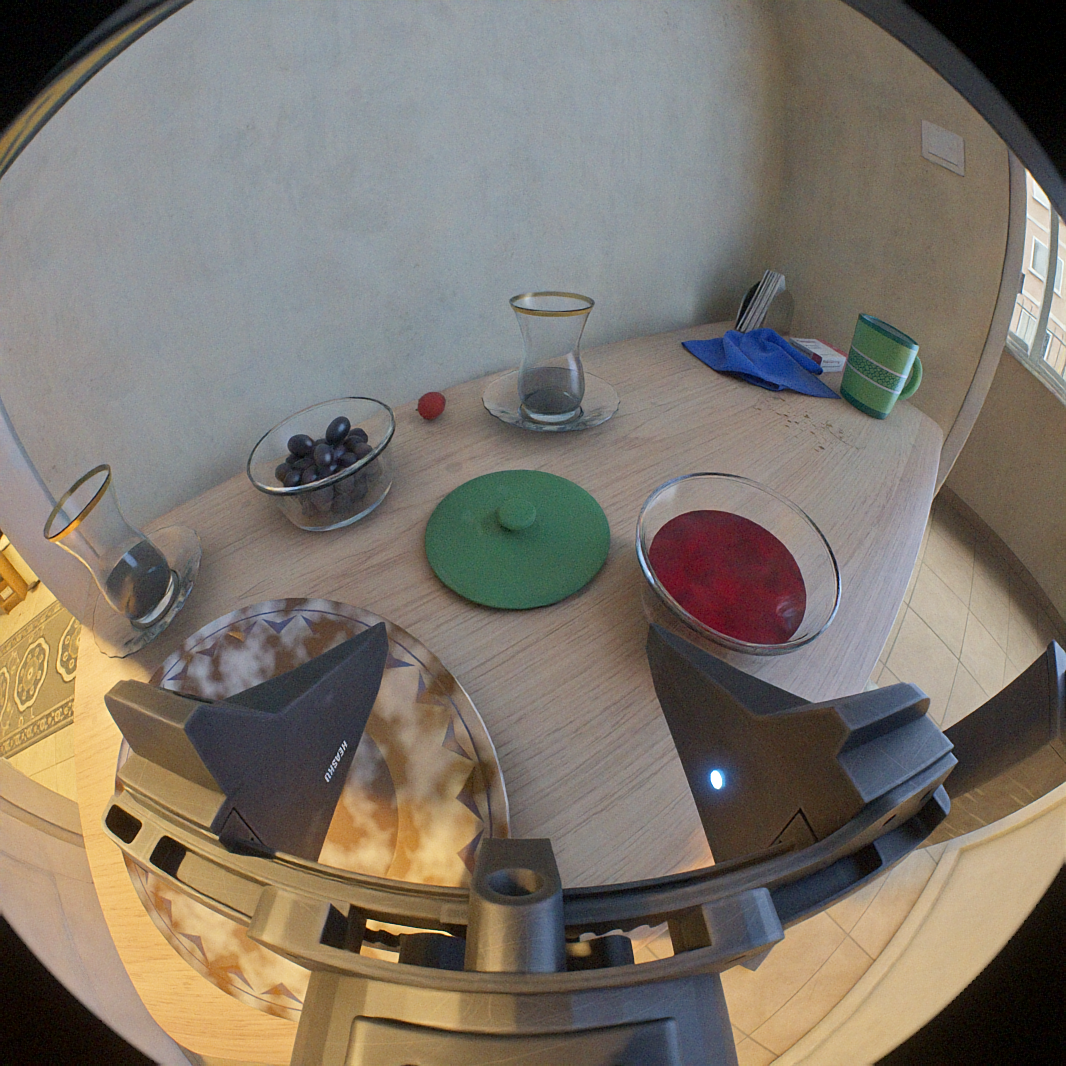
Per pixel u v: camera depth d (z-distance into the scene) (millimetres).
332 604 178
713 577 172
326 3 82
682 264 454
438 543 221
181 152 121
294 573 216
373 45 135
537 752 147
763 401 351
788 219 475
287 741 67
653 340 460
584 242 364
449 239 294
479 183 270
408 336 334
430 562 213
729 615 158
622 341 453
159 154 110
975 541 1086
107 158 78
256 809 53
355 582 212
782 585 166
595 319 440
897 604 176
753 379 384
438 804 122
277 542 235
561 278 380
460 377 393
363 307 294
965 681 672
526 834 123
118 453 221
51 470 175
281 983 55
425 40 148
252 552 229
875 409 336
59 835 282
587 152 290
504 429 313
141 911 59
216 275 204
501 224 308
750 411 335
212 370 246
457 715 142
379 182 230
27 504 157
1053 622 590
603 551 213
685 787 131
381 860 110
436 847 110
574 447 293
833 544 216
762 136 351
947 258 250
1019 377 650
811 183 390
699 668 88
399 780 134
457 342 366
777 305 463
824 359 412
